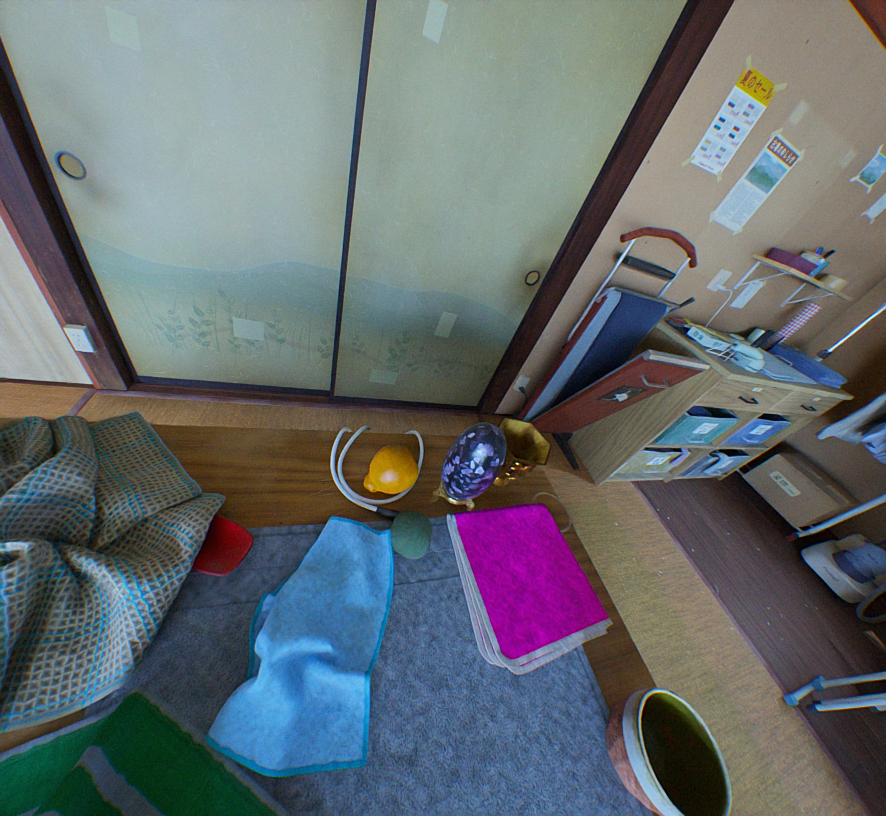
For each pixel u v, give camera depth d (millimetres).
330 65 751
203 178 857
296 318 1209
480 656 321
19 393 1079
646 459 1543
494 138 896
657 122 920
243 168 860
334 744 245
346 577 333
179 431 419
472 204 1012
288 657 254
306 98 785
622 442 1473
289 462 433
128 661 234
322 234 1020
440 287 1199
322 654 278
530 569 402
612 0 732
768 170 1094
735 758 862
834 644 1256
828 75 909
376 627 311
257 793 214
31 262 860
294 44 714
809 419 1581
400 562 371
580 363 1339
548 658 332
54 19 610
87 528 290
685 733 276
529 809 246
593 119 905
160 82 712
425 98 805
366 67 743
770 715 977
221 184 874
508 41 755
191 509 327
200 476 383
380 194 942
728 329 1688
